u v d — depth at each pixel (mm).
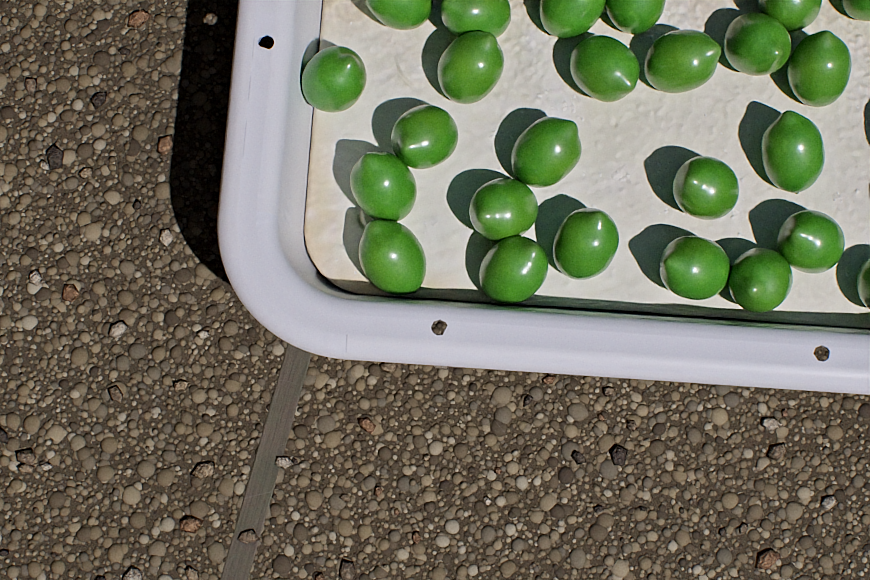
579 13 1148
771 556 1198
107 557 1195
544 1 1158
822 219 1116
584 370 1091
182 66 1278
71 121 1267
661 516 1209
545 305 1152
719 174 1115
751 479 1216
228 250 1100
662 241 1156
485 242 1155
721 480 1215
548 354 1087
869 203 1169
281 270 1096
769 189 1167
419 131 1118
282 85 1127
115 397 1216
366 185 1117
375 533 1202
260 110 1119
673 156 1169
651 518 1208
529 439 1219
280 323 1089
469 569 1198
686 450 1220
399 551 1200
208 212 1253
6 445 1211
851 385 1090
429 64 1183
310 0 1178
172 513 1203
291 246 1137
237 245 1098
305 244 1174
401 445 1217
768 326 1108
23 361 1225
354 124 1176
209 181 1258
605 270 1152
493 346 1087
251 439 1216
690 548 1204
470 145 1170
